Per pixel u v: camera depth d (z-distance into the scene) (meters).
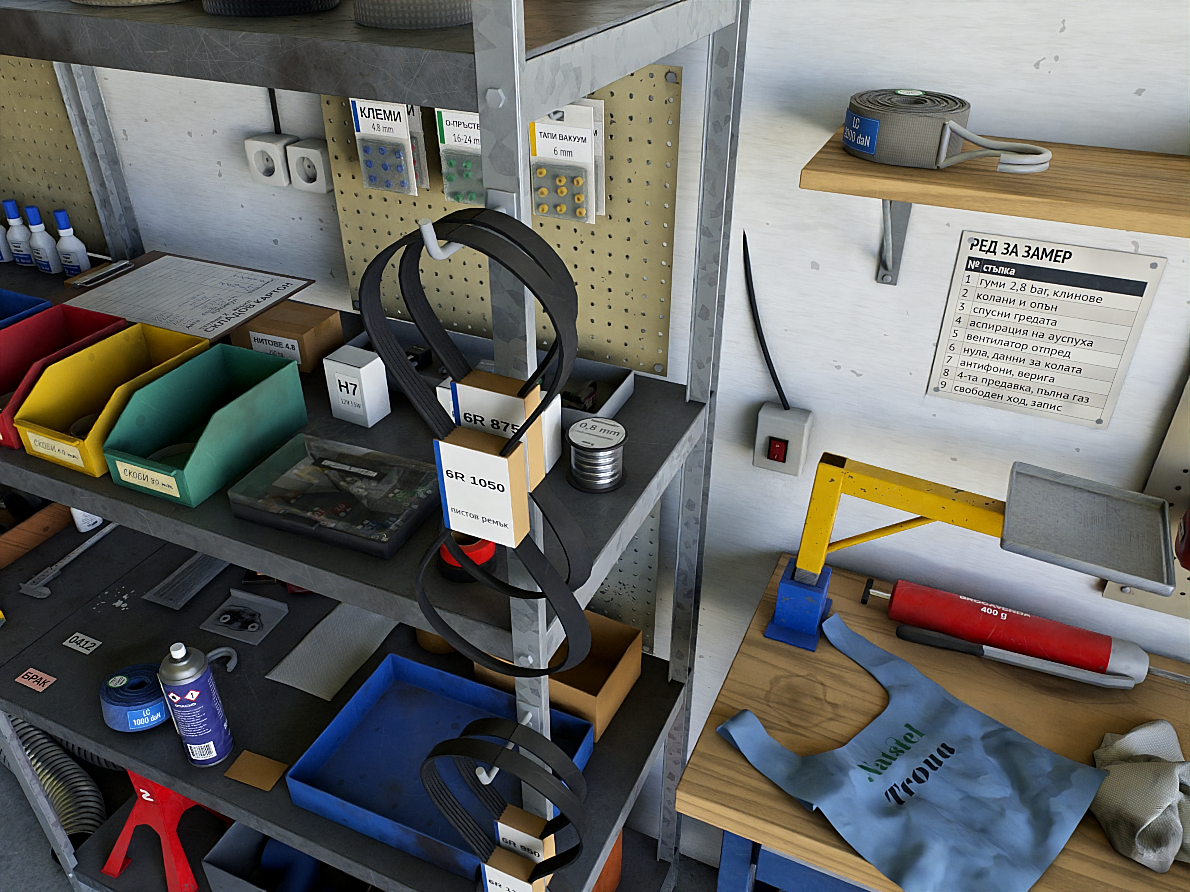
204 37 0.680
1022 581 1.293
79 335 1.299
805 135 1.117
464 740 0.899
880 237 1.140
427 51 0.610
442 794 0.960
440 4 0.671
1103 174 0.912
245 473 1.097
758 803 1.055
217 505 1.044
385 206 1.331
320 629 1.621
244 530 1.006
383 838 1.272
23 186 1.643
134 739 1.429
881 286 1.169
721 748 1.119
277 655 1.575
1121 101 0.968
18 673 1.543
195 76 0.702
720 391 1.345
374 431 1.175
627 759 1.396
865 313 1.196
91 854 1.806
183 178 1.585
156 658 1.570
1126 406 1.117
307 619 1.648
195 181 1.576
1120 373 1.100
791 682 1.207
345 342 1.384
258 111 1.446
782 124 1.122
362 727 1.442
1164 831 0.982
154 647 1.591
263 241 1.579
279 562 0.977
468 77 0.607
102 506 1.071
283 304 1.354
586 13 0.736
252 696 1.500
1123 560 1.014
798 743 1.125
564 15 0.727
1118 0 0.927
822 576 1.260
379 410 1.190
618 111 1.114
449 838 1.282
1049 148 0.989
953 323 1.153
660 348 1.255
